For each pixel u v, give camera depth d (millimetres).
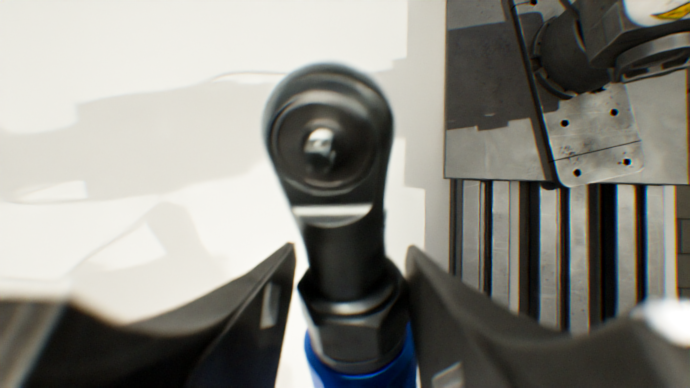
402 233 378
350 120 98
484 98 338
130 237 377
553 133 327
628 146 326
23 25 389
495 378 64
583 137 326
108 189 380
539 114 332
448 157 335
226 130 383
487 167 335
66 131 383
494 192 340
